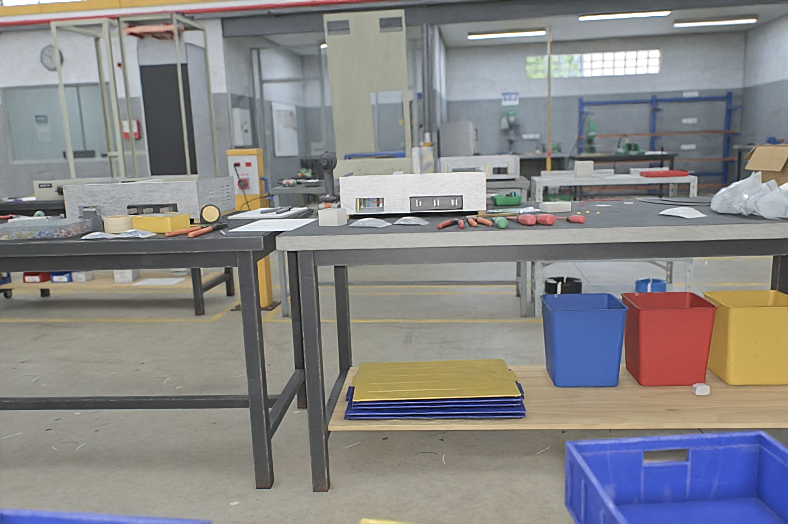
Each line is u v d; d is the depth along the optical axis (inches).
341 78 242.77
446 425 81.92
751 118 440.88
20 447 97.33
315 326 77.61
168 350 142.09
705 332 89.38
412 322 157.19
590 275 202.84
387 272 219.12
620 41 458.79
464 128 371.74
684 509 49.57
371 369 94.40
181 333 154.94
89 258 78.94
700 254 73.58
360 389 86.96
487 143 484.29
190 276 184.40
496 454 89.83
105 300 192.64
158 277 184.64
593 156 385.66
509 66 471.82
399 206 87.02
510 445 92.32
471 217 79.14
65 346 147.83
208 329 157.54
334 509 77.72
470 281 173.72
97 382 123.81
